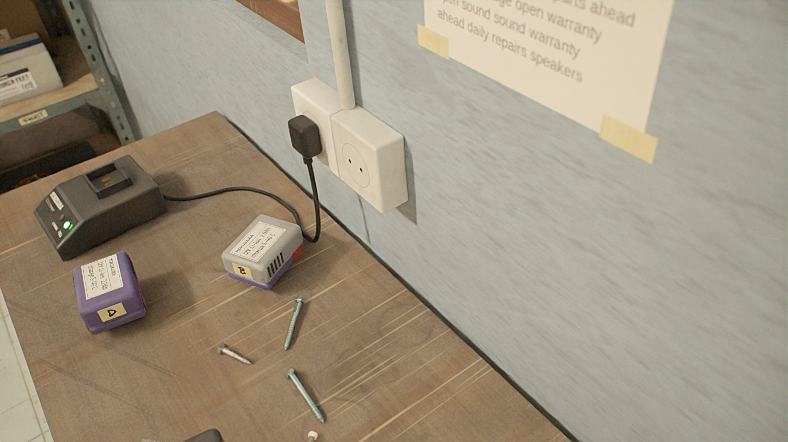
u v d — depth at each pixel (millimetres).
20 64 1811
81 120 2412
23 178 2201
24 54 1813
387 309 766
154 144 1085
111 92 1944
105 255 877
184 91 1350
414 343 724
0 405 1684
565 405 626
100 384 712
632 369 513
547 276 554
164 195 952
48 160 2289
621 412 553
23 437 1605
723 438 462
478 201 591
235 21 909
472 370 691
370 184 682
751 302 388
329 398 677
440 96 566
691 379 462
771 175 341
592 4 386
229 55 999
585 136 441
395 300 776
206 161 1035
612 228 460
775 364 394
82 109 2394
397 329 741
